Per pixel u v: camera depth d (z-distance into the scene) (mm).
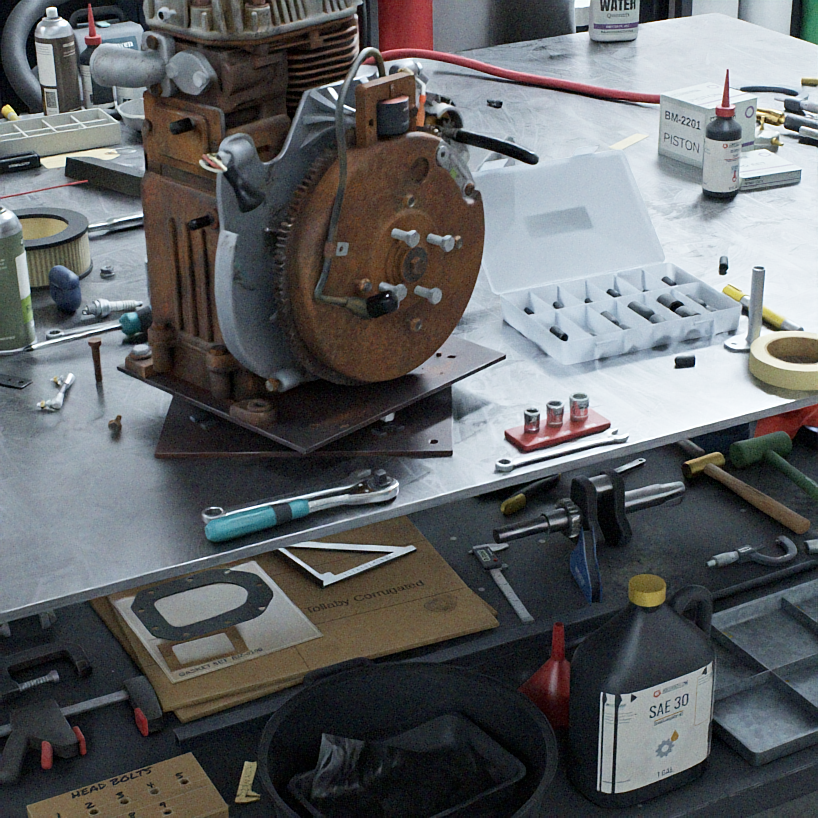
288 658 2479
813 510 2873
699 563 2726
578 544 2647
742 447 2986
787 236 2326
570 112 2877
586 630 2554
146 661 2479
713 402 1867
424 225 1745
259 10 1625
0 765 2258
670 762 2192
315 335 1686
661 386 1906
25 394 1917
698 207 2438
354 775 2213
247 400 1773
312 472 1738
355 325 1719
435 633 2531
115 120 2759
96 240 2360
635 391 1896
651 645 2122
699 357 1974
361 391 1815
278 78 1680
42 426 1843
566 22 3374
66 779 2263
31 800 2225
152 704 2368
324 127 1694
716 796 2208
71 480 1732
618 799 2179
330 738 2203
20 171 2642
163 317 1827
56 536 1631
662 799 2205
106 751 2316
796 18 6114
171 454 1770
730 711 2368
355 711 2321
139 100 2855
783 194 2482
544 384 1916
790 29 6140
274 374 1757
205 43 1639
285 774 2233
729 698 2395
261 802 2214
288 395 1810
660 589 2115
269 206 1689
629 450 1784
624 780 2166
